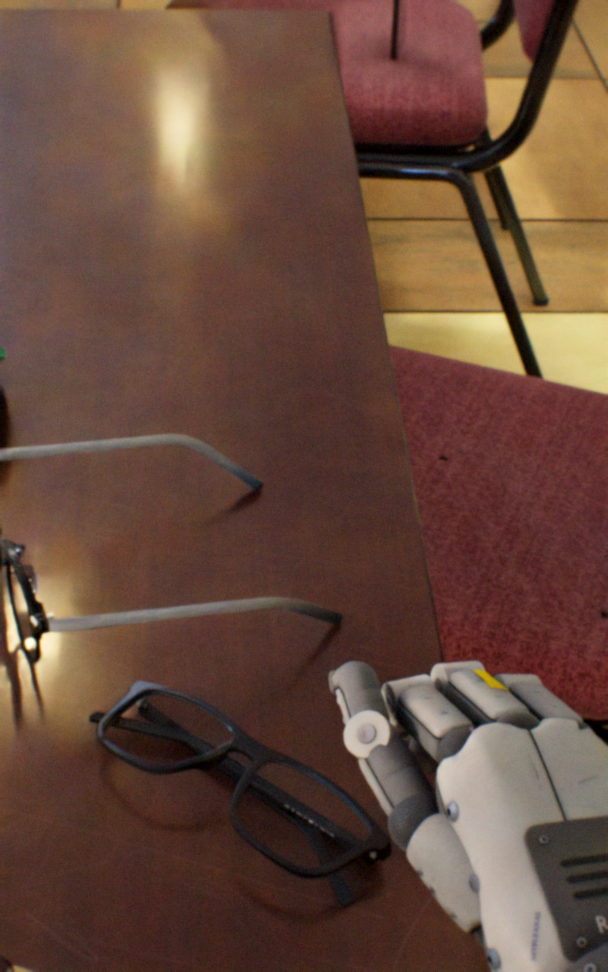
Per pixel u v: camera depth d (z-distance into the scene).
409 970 0.677
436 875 0.512
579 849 0.500
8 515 0.910
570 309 2.689
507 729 0.523
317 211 1.204
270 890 0.708
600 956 0.473
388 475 0.949
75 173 1.243
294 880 0.713
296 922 0.695
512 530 1.390
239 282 1.119
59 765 0.763
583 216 2.951
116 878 0.711
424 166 2.127
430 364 1.600
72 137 1.292
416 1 2.369
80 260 1.137
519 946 0.487
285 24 1.493
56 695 0.799
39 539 0.894
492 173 2.578
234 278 1.123
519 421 1.519
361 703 0.543
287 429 0.983
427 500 1.419
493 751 0.516
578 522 1.403
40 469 0.944
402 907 0.703
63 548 0.889
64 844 0.725
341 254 1.154
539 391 1.566
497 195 2.599
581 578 1.346
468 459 1.468
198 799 0.749
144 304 1.093
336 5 2.339
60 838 0.728
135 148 1.279
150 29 1.475
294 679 0.813
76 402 0.999
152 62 1.415
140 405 0.999
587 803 0.511
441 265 2.793
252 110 1.341
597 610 1.318
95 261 1.137
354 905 0.703
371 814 0.744
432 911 0.701
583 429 1.512
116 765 0.764
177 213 1.196
